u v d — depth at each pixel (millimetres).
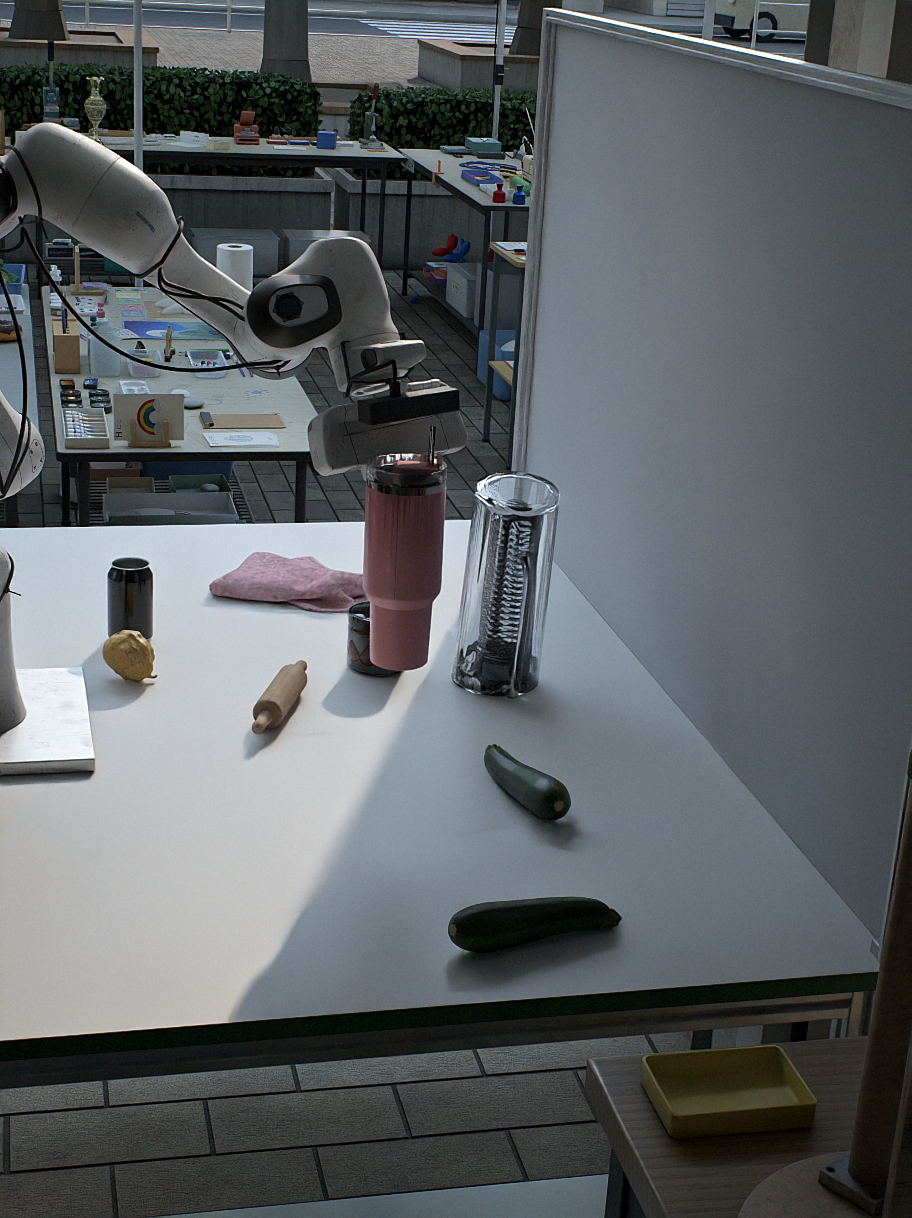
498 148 9149
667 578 2678
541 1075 3136
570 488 3118
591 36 2945
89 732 2417
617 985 1947
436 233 10043
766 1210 1461
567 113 3077
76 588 2965
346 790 2341
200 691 2608
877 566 2038
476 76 19850
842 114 2091
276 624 2866
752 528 2372
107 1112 2975
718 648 2495
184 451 3994
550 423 3219
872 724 2060
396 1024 1888
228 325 2337
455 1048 1926
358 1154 2911
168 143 8923
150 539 3210
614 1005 1940
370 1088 3075
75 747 2372
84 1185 2805
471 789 2363
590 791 2377
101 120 9511
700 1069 1663
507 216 9375
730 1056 1665
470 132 9963
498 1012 1911
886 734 2028
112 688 2601
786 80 2234
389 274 9921
